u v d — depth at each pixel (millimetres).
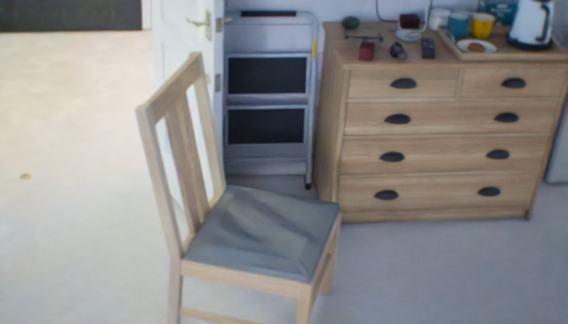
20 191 3531
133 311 2883
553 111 3165
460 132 3175
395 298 3001
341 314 2913
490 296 3026
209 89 2832
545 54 3022
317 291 2706
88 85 4488
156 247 3220
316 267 2505
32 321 2808
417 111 3097
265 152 3680
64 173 3675
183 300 2948
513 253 3269
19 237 3236
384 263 3186
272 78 3384
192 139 2601
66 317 2837
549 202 3615
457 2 3351
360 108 3061
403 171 3253
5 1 4984
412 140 3171
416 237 3346
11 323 2793
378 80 3000
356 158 3192
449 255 3245
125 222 3361
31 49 4908
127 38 5104
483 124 3165
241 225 2635
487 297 3020
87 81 4533
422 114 3107
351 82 2993
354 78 2984
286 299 2976
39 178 3630
